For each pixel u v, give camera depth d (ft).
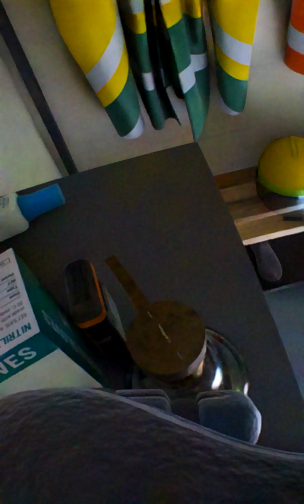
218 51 2.246
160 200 1.247
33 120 3.003
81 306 0.686
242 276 0.928
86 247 1.169
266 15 2.479
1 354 0.455
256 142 3.487
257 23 2.526
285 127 3.362
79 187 1.449
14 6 2.249
